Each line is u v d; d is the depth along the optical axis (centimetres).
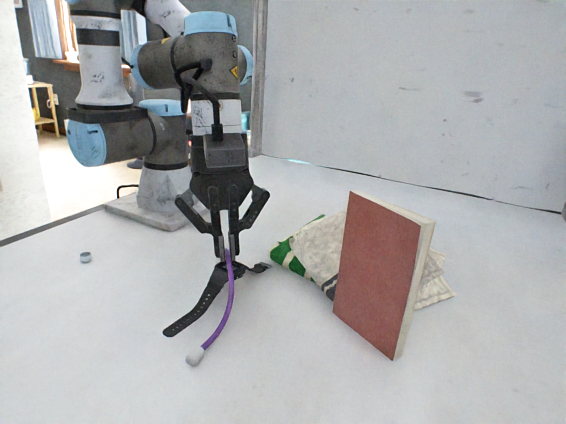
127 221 74.7
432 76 98.7
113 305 50.7
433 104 100.7
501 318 53.7
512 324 52.5
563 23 83.3
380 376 42.5
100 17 56.4
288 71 116.1
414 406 39.0
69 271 57.4
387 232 41.5
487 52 91.9
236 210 50.6
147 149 69.4
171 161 74.6
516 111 93.1
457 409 38.9
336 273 53.3
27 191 164.2
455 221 86.0
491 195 102.0
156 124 69.4
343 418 37.2
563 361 46.3
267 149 128.3
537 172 94.7
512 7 86.8
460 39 93.4
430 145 104.5
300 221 80.3
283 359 43.9
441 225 83.3
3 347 42.4
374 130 110.9
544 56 86.9
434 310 54.5
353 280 47.7
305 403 38.5
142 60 49.6
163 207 75.8
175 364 42.1
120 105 62.1
